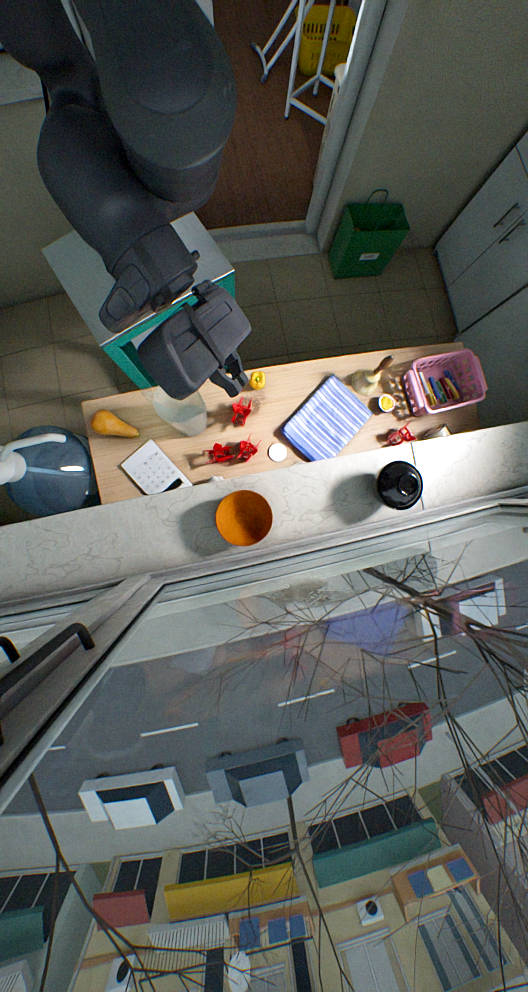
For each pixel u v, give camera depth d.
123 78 0.140
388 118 0.879
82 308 0.732
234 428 0.764
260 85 1.522
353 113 0.937
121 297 0.272
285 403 0.776
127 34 0.129
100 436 0.731
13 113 0.647
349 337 1.609
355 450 0.797
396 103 0.827
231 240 1.526
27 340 1.435
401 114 0.866
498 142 0.983
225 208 1.524
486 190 1.163
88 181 0.212
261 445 0.772
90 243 0.257
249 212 1.538
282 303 1.568
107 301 0.269
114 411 0.733
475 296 1.425
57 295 1.445
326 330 1.595
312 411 0.773
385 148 1.000
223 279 0.784
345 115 0.945
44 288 1.371
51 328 1.447
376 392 0.801
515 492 0.673
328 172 1.197
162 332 0.263
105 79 0.143
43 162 0.202
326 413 0.777
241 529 0.609
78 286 0.729
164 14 0.127
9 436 1.437
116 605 0.421
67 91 0.355
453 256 1.479
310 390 0.782
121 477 0.738
